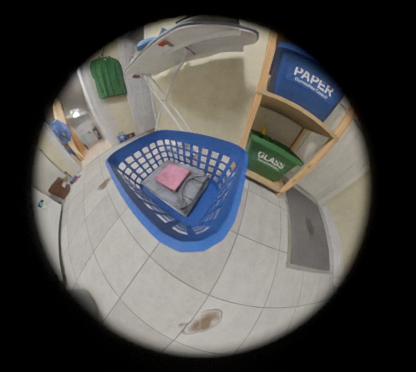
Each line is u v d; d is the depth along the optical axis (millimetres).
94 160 693
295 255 195
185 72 316
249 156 446
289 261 186
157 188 336
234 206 119
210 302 129
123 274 143
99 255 146
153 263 211
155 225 97
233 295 143
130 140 1065
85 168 560
